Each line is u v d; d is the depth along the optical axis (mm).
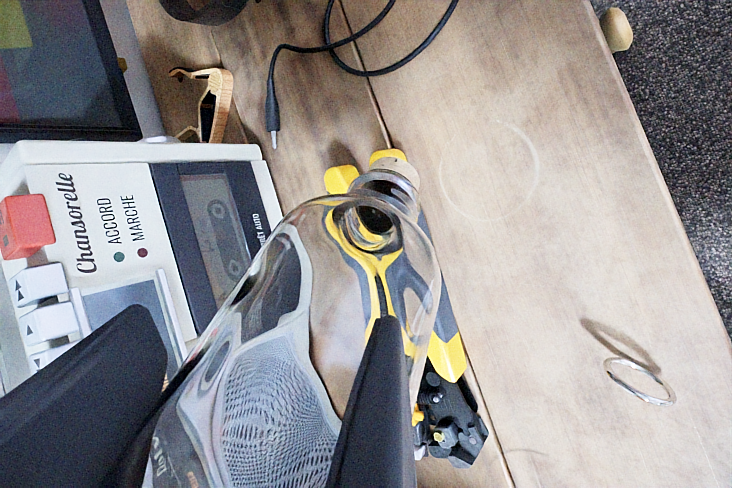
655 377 214
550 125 232
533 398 257
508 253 255
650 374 216
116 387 65
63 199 235
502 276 259
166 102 443
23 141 229
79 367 59
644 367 219
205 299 280
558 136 230
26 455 53
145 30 449
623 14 277
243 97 373
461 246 272
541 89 232
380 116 296
